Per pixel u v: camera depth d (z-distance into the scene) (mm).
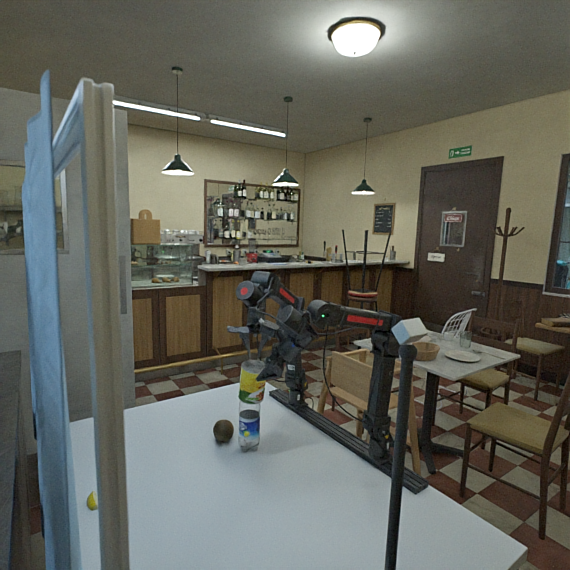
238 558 832
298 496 1032
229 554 841
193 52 3090
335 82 3643
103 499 293
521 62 3112
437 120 4773
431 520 959
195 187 5990
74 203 1885
